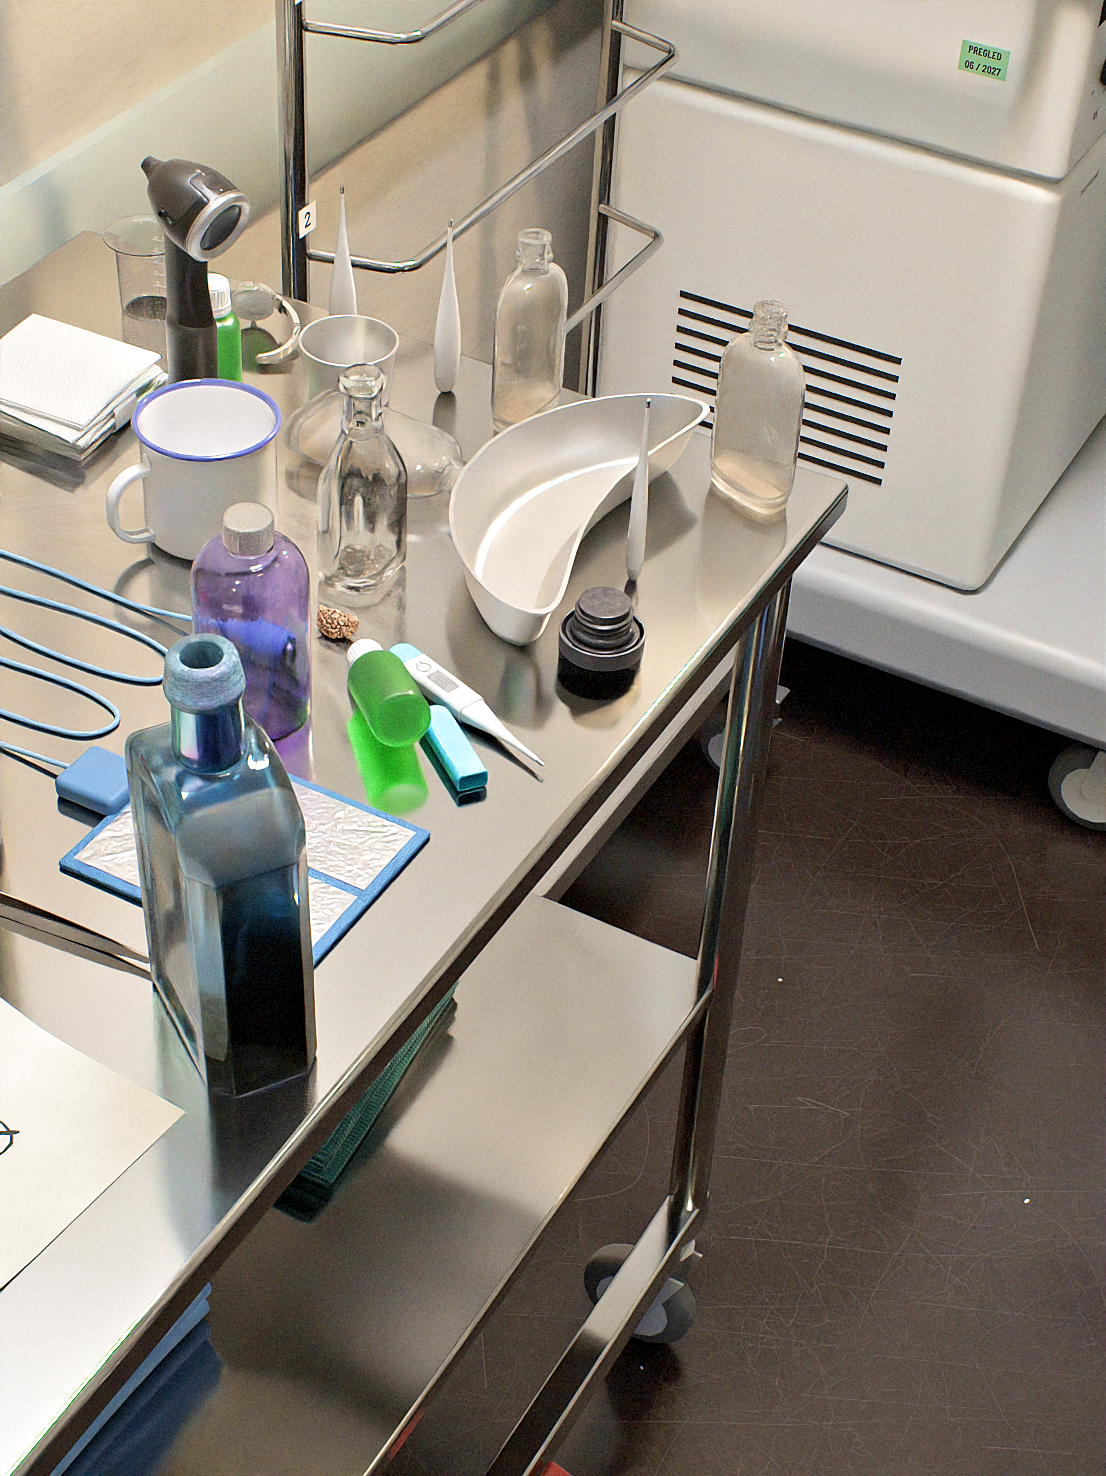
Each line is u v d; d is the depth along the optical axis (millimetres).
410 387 1618
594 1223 2169
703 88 2337
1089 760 2546
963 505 2441
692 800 2610
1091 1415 2039
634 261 2223
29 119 1763
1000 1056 2346
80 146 1814
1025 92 2168
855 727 2717
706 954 1796
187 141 1911
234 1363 1539
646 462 1410
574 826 1309
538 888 2199
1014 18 2135
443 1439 1992
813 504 1535
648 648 1415
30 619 1408
